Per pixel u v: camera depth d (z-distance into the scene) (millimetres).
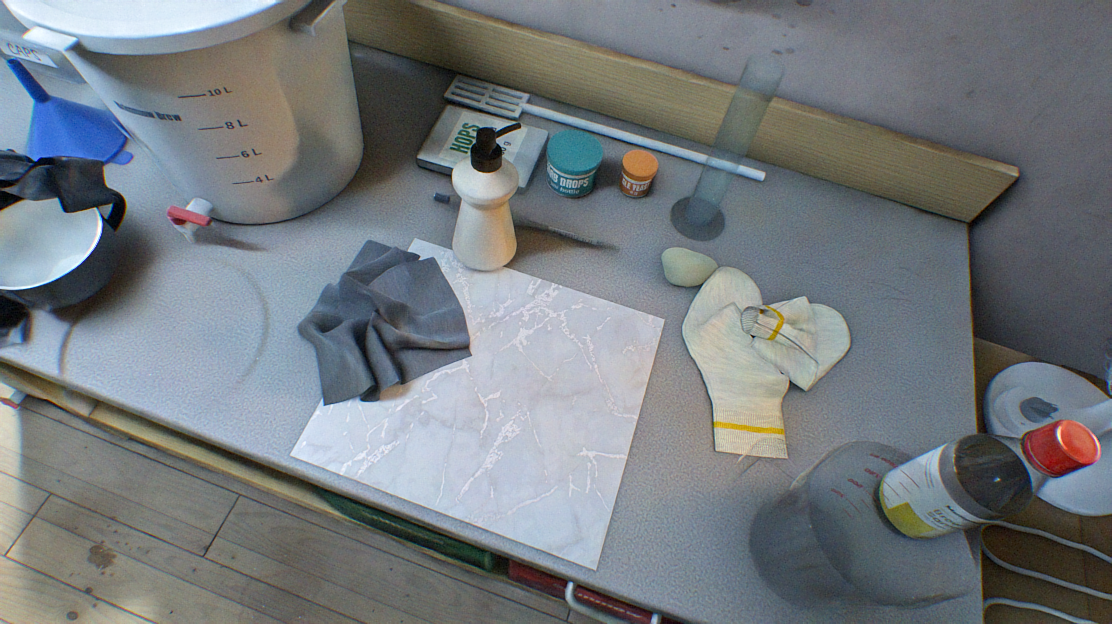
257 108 558
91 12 466
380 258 670
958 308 718
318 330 602
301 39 542
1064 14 574
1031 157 705
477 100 831
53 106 686
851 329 691
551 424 602
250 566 1300
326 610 1269
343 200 731
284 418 588
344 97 654
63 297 585
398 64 864
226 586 1276
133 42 455
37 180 580
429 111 820
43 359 599
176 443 1256
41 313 624
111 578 1266
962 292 731
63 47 445
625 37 753
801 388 647
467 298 670
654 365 648
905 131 732
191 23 462
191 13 474
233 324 635
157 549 1302
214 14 469
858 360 670
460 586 1313
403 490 559
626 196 768
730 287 700
